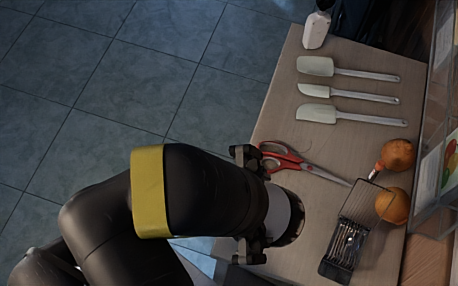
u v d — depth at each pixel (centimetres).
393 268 97.6
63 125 200.8
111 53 221.4
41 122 200.7
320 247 98.8
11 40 221.0
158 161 40.2
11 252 172.8
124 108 207.2
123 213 41.3
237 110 211.2
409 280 92.3
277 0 246.5
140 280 39.2
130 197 41.2
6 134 196.6
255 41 231.5
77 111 204.7
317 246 98.9
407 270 95.4
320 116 113.8
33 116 201.8
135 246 40.5
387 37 211.8
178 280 40.4
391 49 192.8
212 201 39.6
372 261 98.1
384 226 102.1
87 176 190.3
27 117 201.4
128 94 210.9
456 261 76.4
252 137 110.5
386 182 107.4
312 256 97.7
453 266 76.9
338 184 106.3
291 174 106.6
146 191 39.9
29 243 175.1
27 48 219.4
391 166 105.6
